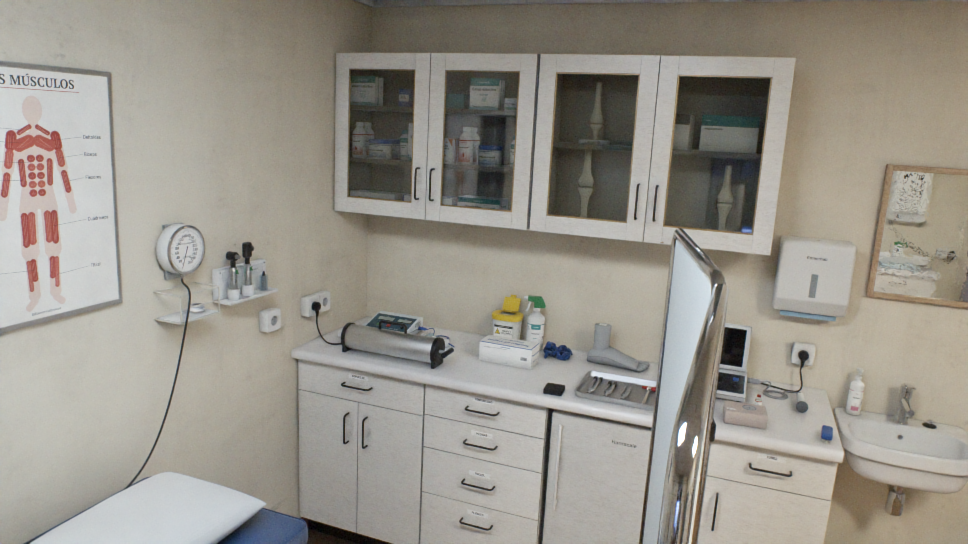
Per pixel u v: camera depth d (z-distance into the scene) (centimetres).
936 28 238.9
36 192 174.9
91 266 192.8
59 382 189.3
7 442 176.8
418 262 330.1
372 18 317.6
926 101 243.8
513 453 263.1
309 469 301.3
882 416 262.9
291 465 299.8
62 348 189.0
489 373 272.5
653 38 274.3
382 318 319.6
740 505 234.5
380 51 318.9
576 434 252.3
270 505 288.7
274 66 258.4
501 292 317.0
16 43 166.9
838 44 251.0
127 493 184.5
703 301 113.3
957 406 256.3
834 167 258.4
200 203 231.6
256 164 255.7
